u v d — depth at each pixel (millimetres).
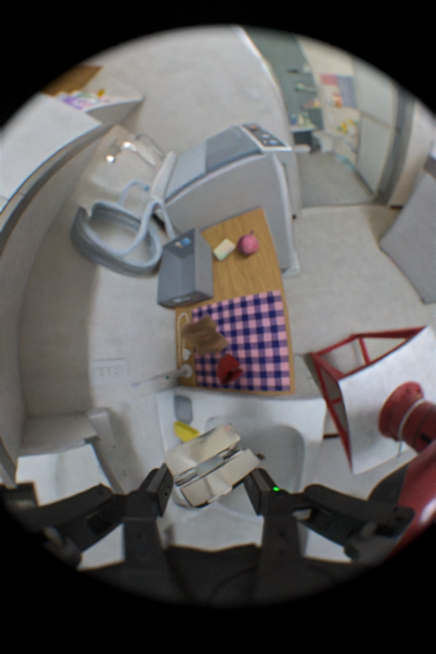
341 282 915
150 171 474
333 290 944
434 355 130
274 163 276
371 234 766
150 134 333
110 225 338
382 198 592
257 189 385
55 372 179
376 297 756
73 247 236
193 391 455
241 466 61
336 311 920
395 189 368
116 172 306
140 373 406
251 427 481
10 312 68
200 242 457
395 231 463
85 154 88
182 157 456
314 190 1040
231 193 404
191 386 505
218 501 334
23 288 112
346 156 708
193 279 560
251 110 245
